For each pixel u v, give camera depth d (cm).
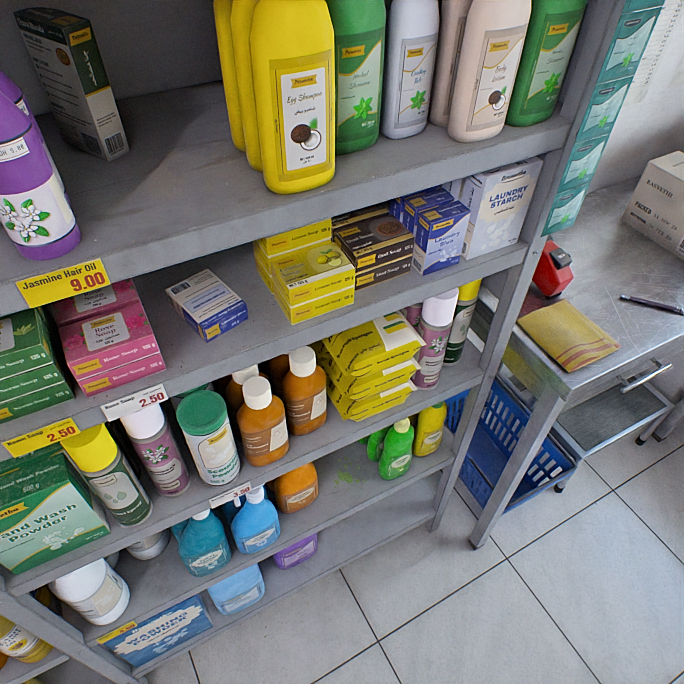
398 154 59.3
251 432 80.1
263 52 43.4
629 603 149.1
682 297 108.9
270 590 135.9
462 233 72.1
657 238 120.2
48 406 58.4
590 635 143.6
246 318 67.9
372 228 71.1
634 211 122.9
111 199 52.7
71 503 71.2
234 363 65.5
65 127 57.7
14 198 41.5
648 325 103.4
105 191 53.6
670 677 137.3
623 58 58.0
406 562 155.7
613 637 143.3
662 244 119.7
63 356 61.5
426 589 150.8
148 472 79.7
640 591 151.3
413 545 159.1
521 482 172.8
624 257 117.3
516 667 138.3
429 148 60.3
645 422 162.5
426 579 152.6
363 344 82.3
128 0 61.8
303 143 49.9
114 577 97.0
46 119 63.5
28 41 51.6
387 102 58.6
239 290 71.9
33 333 53.4
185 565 102.8
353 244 68.8
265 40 42.7
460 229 71.3
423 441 120.5
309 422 90.4
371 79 54.1
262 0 42.0
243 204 52.4
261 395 75.1
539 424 107.6
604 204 130.9
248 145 54.3
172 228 49.7
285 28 42.4
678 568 155.7
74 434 60.2
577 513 166.5
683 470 177.1
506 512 165.4
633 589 151.6
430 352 91.3
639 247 119.7
